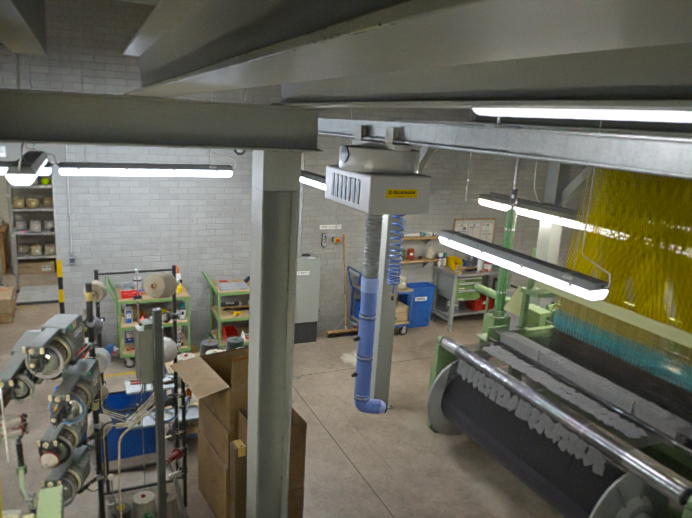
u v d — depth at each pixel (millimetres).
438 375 5044
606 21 296
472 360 4808
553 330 5468
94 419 3287
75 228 6268
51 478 2934
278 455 3326
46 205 9754
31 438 4919
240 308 6982
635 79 1050
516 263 3723
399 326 7852
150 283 3856
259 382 3051
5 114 2340
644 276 4486
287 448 3243
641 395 4295
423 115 7800
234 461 3427
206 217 6867
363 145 3410
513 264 3752
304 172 5906
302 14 689
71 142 2390
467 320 8761
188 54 1419
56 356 2718
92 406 3040
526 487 4686
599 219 4835
